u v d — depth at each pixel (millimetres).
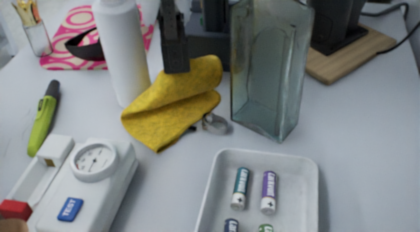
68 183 391
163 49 452
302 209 405
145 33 661
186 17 392
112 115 521
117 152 407
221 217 401
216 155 426
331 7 558
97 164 403
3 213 381
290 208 407
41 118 492
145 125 499
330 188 428
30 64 610
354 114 511
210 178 403
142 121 504
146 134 486
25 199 408
